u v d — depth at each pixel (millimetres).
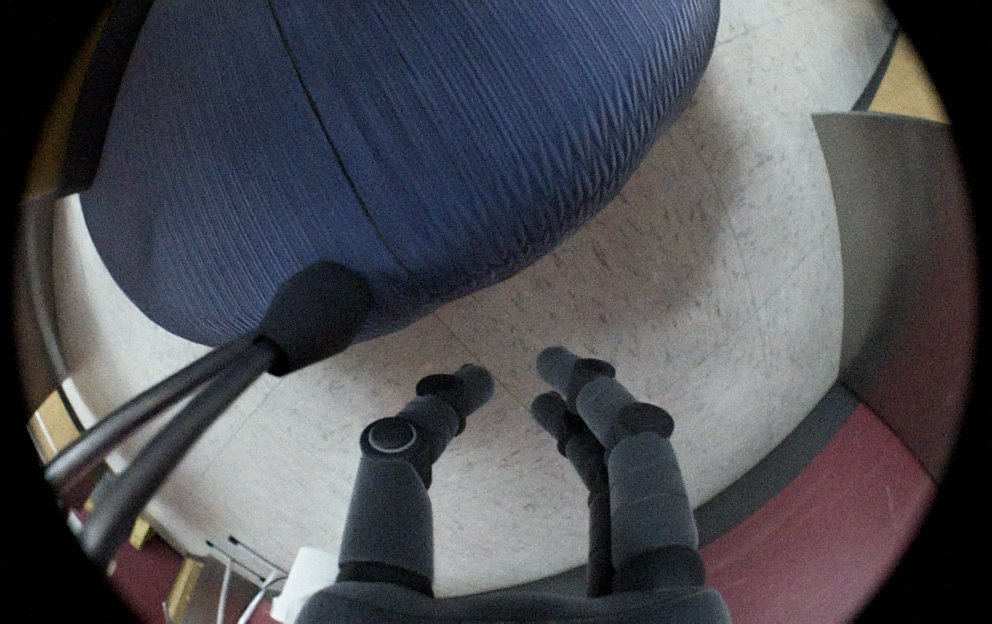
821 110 209
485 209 90
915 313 125
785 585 178
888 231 158
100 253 76
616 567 58
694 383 341
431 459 116
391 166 81
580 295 292
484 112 77
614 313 300
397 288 102
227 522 520
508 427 346
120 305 269
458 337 303
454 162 82
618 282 289
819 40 158
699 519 452
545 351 161
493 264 108
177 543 1149
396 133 78
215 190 78
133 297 89
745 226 272
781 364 348
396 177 82
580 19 66
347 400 327
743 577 267
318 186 82
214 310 94
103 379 339
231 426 352
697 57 78
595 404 120
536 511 418
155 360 309
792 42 176
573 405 139
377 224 87
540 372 159
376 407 331
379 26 65
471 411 151
